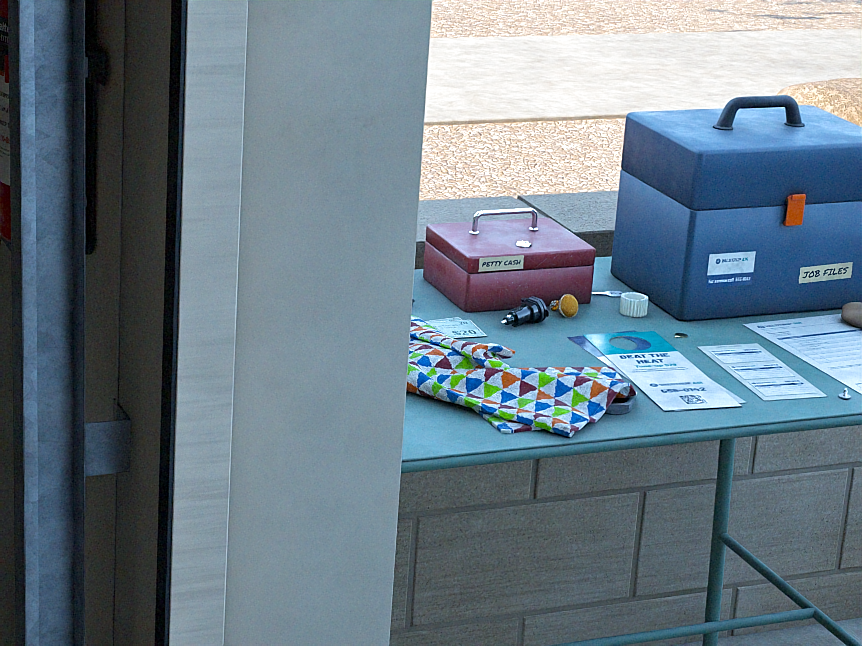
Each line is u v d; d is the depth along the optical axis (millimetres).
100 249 1938
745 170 2962
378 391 1831
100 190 1922
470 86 7445
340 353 1804
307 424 1815
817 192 3022
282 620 1871
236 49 1665
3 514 2443
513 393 2649
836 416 2709
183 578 1806
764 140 3003
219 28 1654
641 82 7683
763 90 7690
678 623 3634
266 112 1705
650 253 3071
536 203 3427
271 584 1854
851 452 3655
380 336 1814
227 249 1719
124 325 1878
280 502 1830
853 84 6816
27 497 1822
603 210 3414
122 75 1809
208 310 1731
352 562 1879
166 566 1797
